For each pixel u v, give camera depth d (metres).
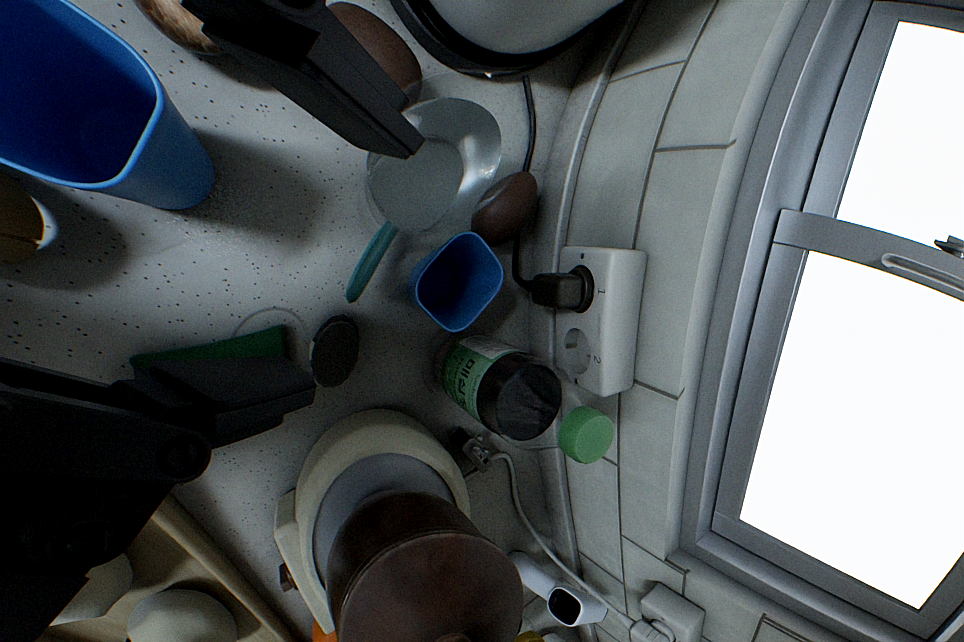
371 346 0.148
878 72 0.144
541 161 0.193
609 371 0.256
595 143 0.187
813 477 0.338
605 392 0.264
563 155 0.191
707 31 0.098
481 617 0.177
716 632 0.419
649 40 0.107
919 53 0.116
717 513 0.402
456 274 0.190
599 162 0.197
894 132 0.186
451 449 0.282
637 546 0.406
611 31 0.091
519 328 0.298
